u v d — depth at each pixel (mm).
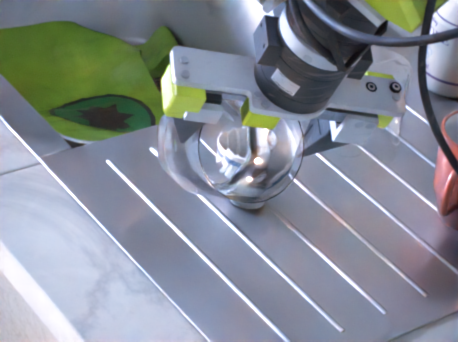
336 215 1189
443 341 1077
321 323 1072
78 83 1600
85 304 1055
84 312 1048
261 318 1067
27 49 1617
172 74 862
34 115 1254
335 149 1276
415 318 1092
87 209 1150
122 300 1065
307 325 1068
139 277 1091
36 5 1618
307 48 827
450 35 686
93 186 1178
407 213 1209
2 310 1239
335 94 897
